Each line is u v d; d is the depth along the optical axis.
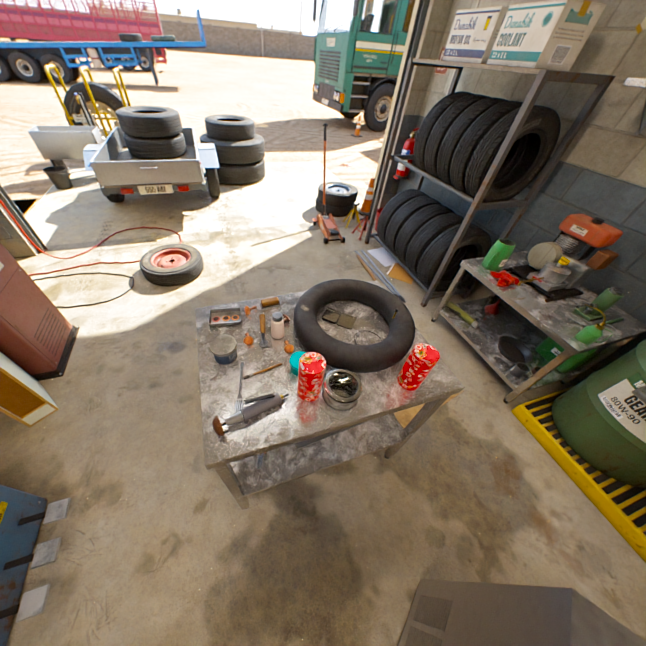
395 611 1.124
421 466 1.531
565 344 1.429
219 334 1.037
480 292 2.573
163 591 1.124
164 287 2.487
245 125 3.971
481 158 1.704
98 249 2.853
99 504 1.317
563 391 1.830
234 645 1.035
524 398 1.889
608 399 1.357
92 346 1.973
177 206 3.699
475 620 0.753
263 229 3.389
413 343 1.066
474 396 1.875
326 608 1.118
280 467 1.208
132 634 1.038
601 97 1.574
